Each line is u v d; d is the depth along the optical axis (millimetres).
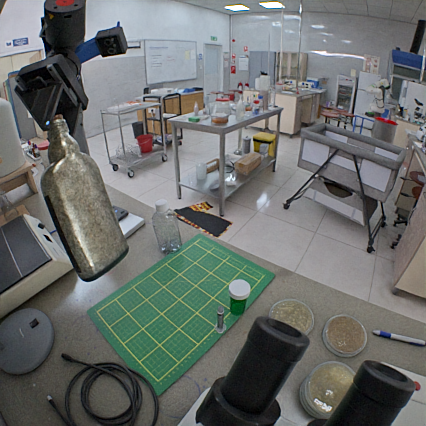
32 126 5208
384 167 1502
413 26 4067
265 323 111
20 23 2602
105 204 276
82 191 244
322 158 1894
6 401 231
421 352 315
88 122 4611
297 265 1730
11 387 256
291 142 4230
